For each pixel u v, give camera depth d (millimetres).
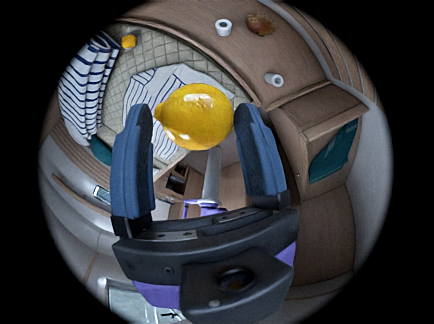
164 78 257
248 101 344
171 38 127
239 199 1416
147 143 60
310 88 196
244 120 70
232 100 344
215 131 66
